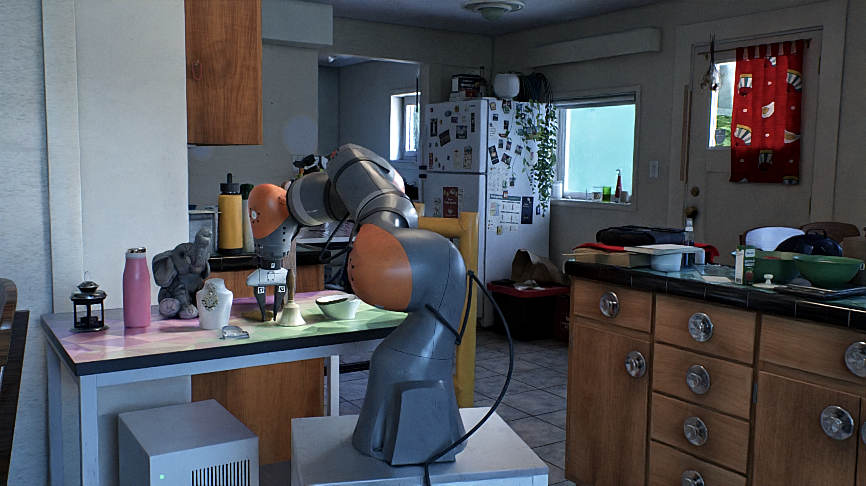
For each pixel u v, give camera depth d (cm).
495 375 474.6
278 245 219.9
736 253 241.2
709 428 241.7
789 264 240.5
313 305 254.8
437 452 152.9
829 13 436.2
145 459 204.7
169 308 229.2
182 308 229.8
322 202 201.6
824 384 211.6
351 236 163.3
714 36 493.2
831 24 435.5
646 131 548.9
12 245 243.4
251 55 287.2
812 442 214.1
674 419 252.8
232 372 294.6
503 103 588.9
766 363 225.7
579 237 608.7
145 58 259.8
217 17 279.3
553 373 481.1
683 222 525.7
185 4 272.9
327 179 203.3
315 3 552.7
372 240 156.9
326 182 202.1
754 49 473.9
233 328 217.1
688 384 243.9
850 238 232.4
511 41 666.9
